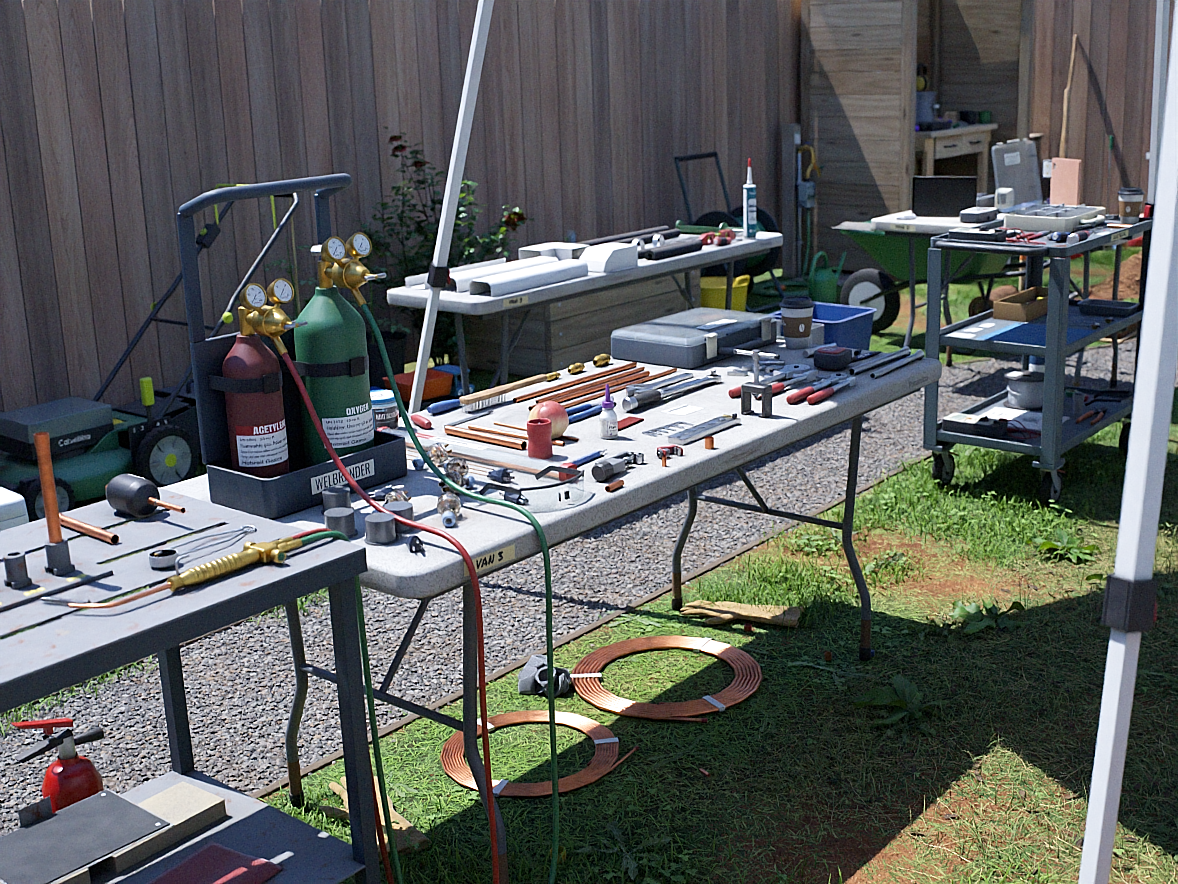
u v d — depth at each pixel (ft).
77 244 18.362
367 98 21.727
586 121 25.690
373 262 22.311
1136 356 17.205
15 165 17.543
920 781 10.018
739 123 29.364
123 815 7.952
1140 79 34.067
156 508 7.823
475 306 15.193
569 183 25.580
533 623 13.054
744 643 12.444
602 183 26.289
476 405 10.791
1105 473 16.772
